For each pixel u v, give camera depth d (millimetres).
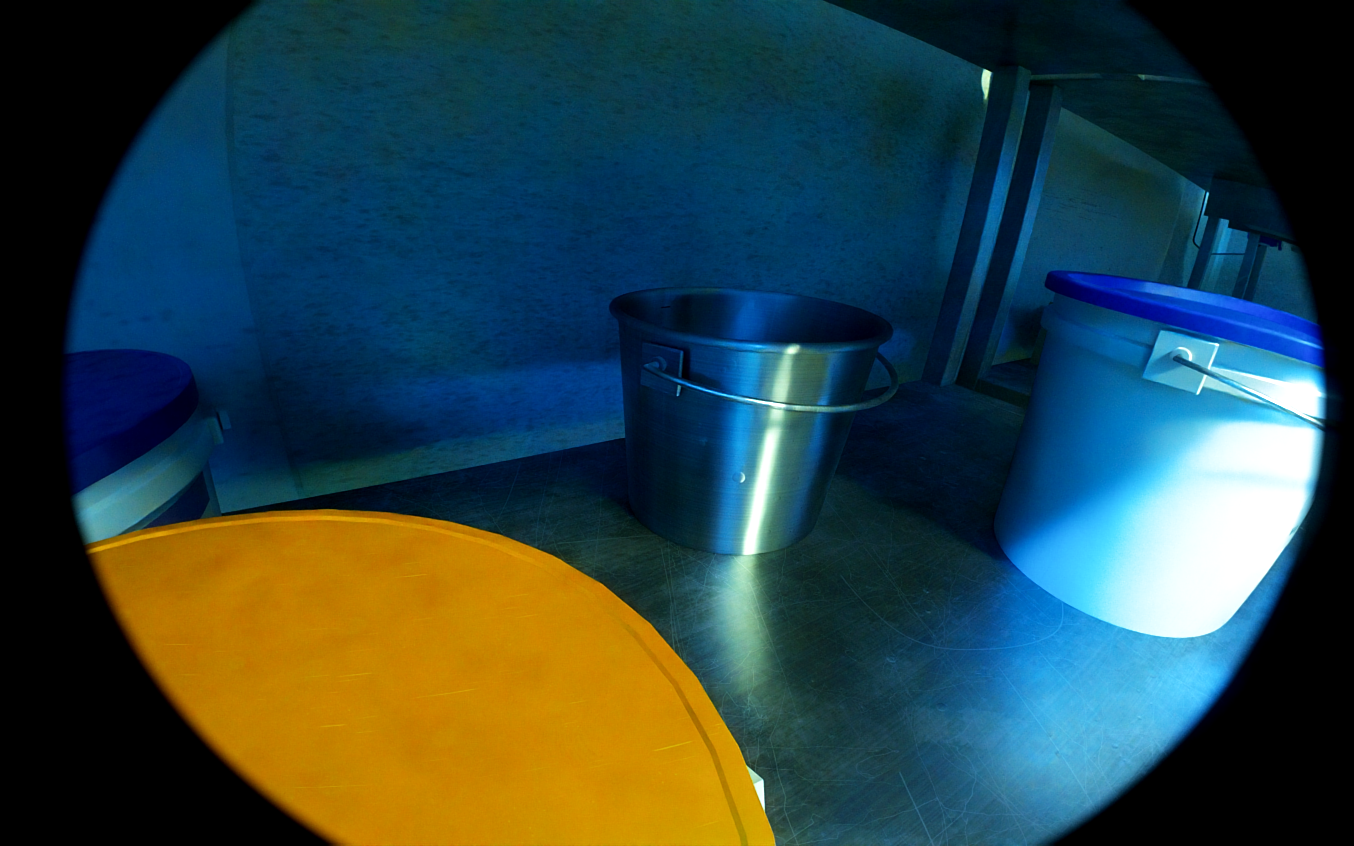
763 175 670
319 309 468
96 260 347
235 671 100
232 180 390
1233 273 2128
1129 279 463
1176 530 320
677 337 344
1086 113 899
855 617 371
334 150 423
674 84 560
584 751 96
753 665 325
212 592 121
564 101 508
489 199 511
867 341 357
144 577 120
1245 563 308
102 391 228
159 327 399
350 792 80
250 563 134
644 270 635
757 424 368
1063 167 1067
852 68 674
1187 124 792
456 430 589
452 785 86
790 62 622
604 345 647
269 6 343
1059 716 289
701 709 106
